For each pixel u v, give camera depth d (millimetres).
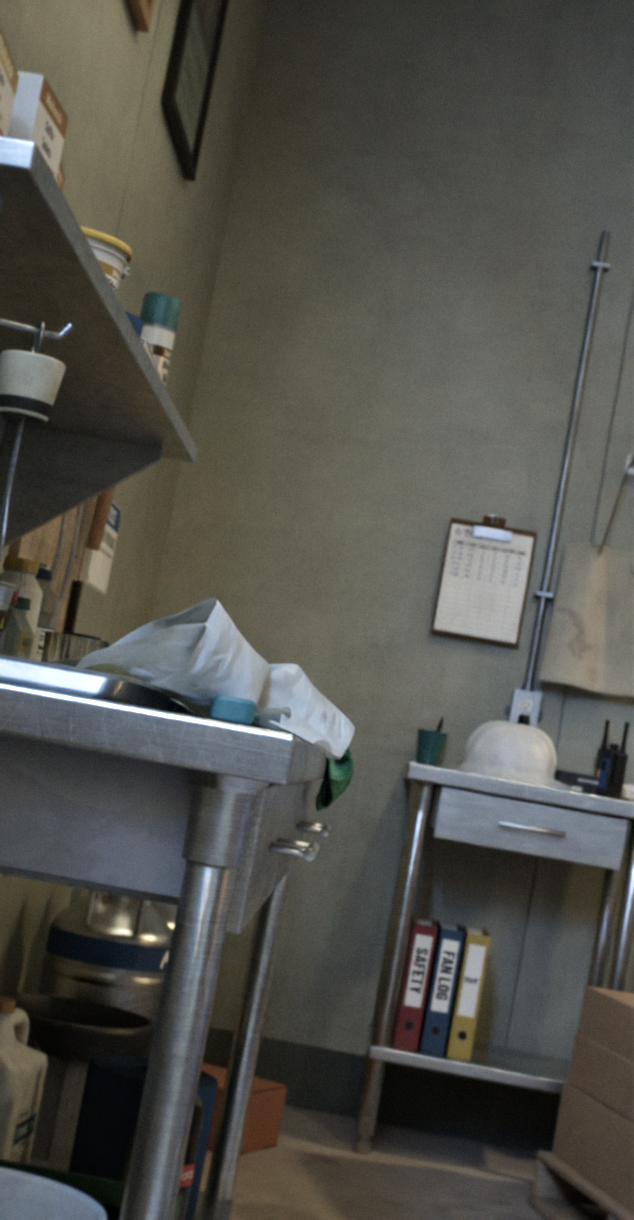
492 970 4728
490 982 4725
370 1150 4336
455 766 4776
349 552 4831
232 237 4913
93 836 1478
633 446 4840
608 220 4895
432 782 4318
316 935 4745
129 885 1474
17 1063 2358
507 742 4398
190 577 4834
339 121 4935
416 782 4349
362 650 4808
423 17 4955
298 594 4824
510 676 4794
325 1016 4726
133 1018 3408
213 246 4739
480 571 4786
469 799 4331
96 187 3125
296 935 4746
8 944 3571
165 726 1400
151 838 1477
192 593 4830
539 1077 4278
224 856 1417
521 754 4387
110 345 2079
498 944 4733
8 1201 1694
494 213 4903
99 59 2968
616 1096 3794
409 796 4711
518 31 4946
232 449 4862
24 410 1543
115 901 3596
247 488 4852
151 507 4458
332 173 4922
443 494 4840
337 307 4890
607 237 4860
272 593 4826
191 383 4785
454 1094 4702
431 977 4415
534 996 4720
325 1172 4018
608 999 3941
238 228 4914
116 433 2699
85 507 3460
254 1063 2734
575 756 4772
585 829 4319
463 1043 4342
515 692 4739
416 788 4352
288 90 4945
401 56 4947
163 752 1398
